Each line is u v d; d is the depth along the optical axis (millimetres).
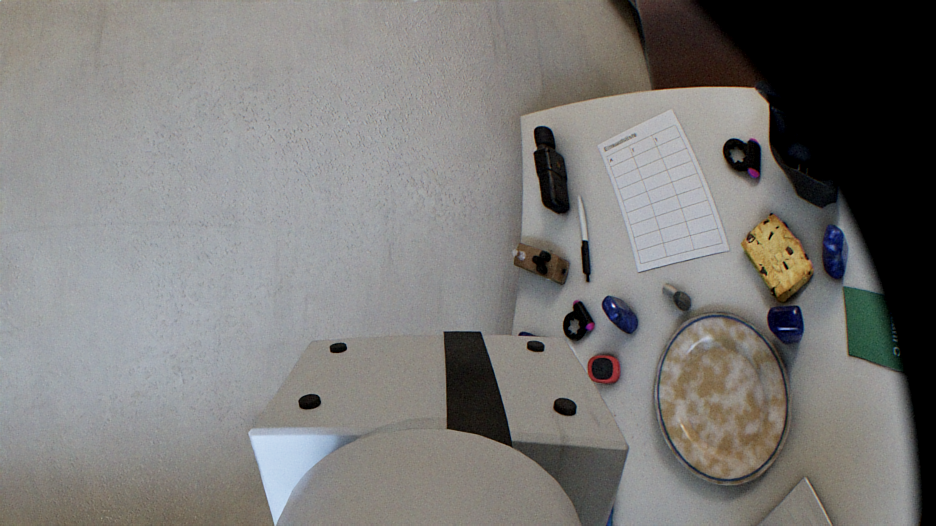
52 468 584
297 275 510
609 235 315
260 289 514
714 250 169
